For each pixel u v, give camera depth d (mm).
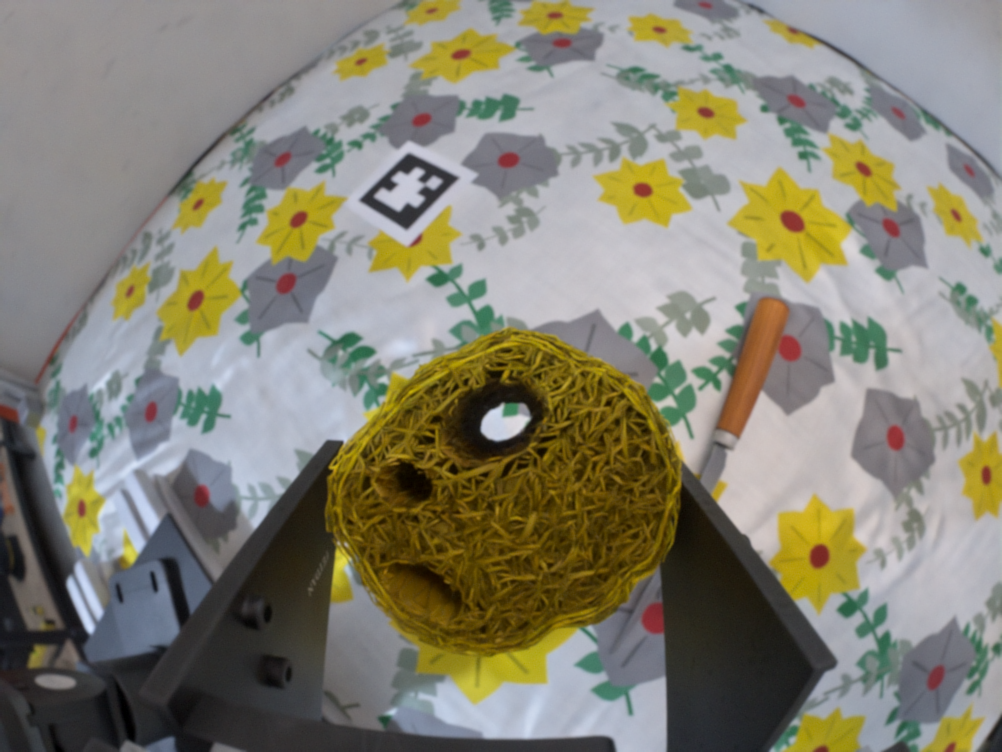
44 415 381
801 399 271
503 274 331
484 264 336
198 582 248
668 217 326
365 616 273
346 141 404
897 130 323
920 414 250
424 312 331
